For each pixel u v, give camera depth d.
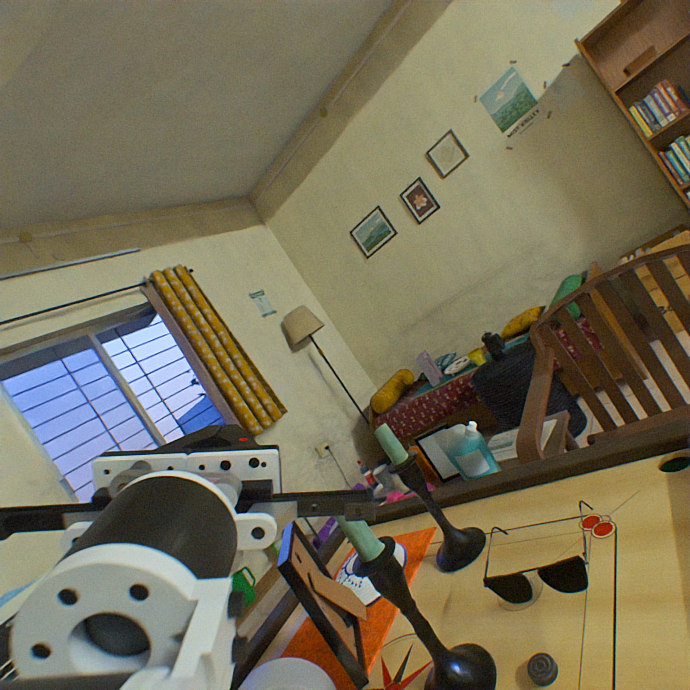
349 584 0.744
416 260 3.496
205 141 3.011
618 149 2.548
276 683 0.466
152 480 0.164
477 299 3.336
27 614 0.120
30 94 1.926
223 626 0.119
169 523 0.141
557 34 2.513
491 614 0.535
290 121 3.462
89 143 2.385
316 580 0.617
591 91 2.521
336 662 0.630
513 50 2.654
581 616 0.456
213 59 2.397
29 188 2.407
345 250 3.830
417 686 0.507
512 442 1.485
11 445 2.109
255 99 2.938
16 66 1.491
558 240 2.890
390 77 3.102
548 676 0.412
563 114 2.632
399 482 1.823
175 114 2.595
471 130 2.939
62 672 0.124
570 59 2.521
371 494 0.192
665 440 0.596
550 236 2.907
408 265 3.551
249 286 3.684
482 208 3.079
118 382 2.713
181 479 0.166
